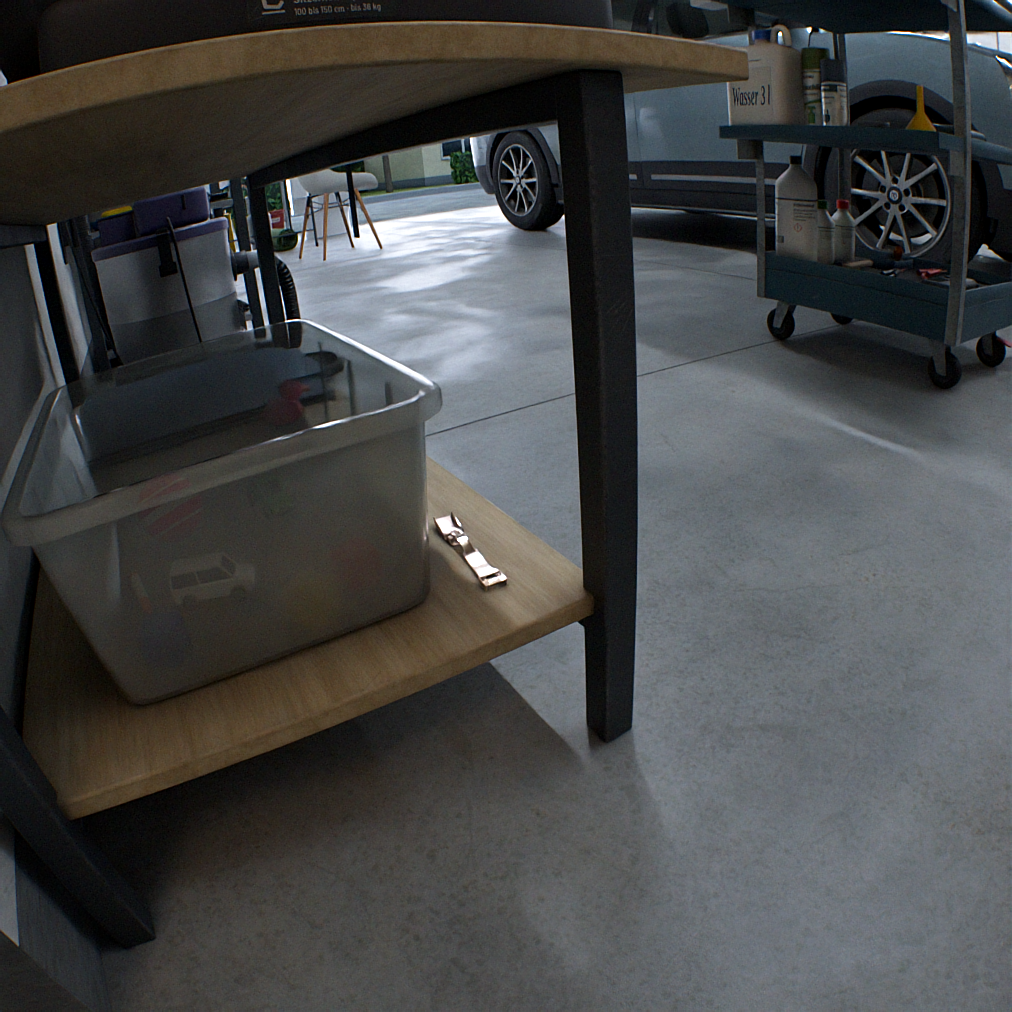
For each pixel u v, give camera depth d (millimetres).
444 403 1347
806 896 393
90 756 369
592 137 345
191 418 901
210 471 769
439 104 458
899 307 1235
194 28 261
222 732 392
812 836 438
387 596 517
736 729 548
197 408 940
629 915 405
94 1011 298
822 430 1091
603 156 353
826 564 749
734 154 2711
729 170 2777
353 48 253
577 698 606
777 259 1478
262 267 1225
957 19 852
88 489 761
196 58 222
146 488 581
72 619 510
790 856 426
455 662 451
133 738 386
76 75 199
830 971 337
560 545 843
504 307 2124
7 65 256
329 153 719
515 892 431
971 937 326
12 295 823
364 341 1891
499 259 3157
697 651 645
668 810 483
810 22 1309
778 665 612
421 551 572
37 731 387
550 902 421
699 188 2984
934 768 467
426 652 454
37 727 391
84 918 374
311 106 362
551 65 309
